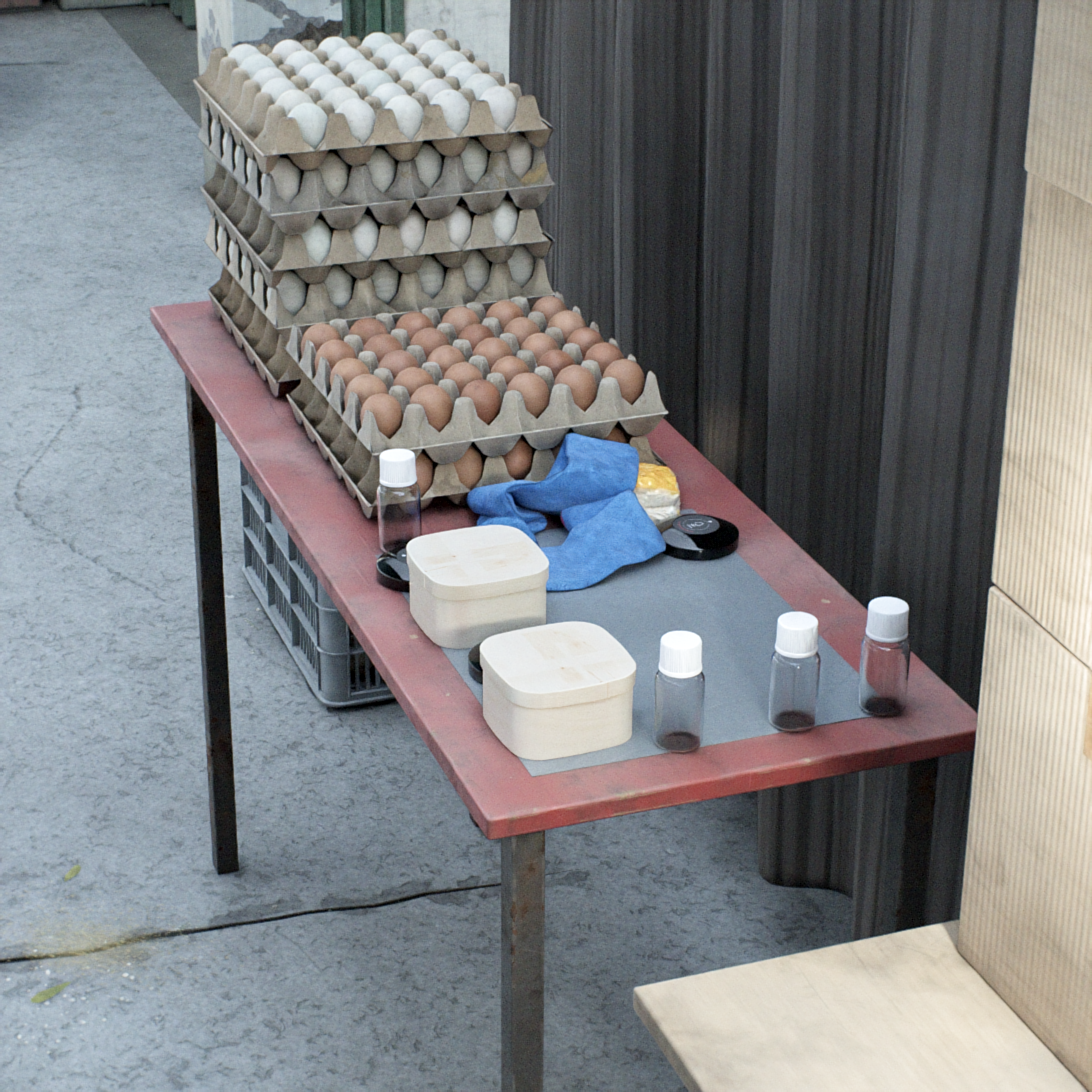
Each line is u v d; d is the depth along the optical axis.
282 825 3.339
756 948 3.090
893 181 2.582
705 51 2.970
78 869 3.238
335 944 3.093
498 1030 2.937
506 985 2.060
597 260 3.308
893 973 1.686
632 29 2.973
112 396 4.686
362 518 2.426
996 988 1.663
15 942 3.092
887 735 2.055
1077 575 1.491
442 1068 2.872
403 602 2.266
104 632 3.833
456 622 2.173
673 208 3.066
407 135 2.613
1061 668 1.526
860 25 2.529
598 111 3.227
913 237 2.393
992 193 2.336
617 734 2.031
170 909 3.159
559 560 2.320
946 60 2.310
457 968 3.049
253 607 3.911
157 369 4.809
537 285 2.752
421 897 3.187
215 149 2.774
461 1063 2.881
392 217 2.638
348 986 3.014
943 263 2.381
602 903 3.177
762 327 2.899
